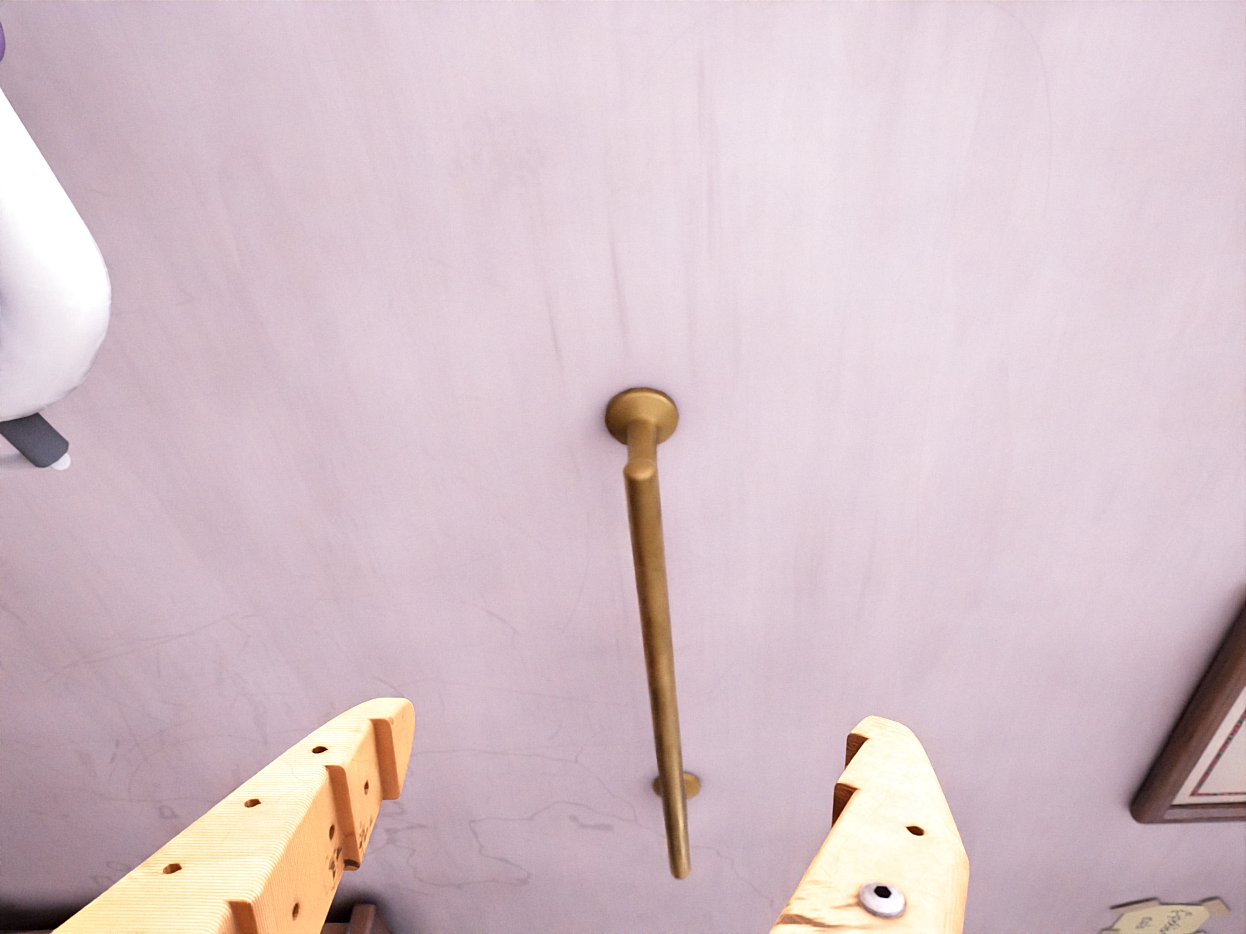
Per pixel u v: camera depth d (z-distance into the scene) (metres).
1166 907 0.962
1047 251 0.458
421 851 0.907
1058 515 0.581
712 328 0.491
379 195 0.443
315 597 0.647
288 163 0.433
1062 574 0.619
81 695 0.734
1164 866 0.904
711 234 0.454
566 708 0.735
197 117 0.419
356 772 0.104
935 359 0.503
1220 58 0.395
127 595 0.649
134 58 0.402
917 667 0.691
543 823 0.864
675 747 0.634
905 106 0.411
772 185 0.437
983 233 0.452
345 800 0.101
